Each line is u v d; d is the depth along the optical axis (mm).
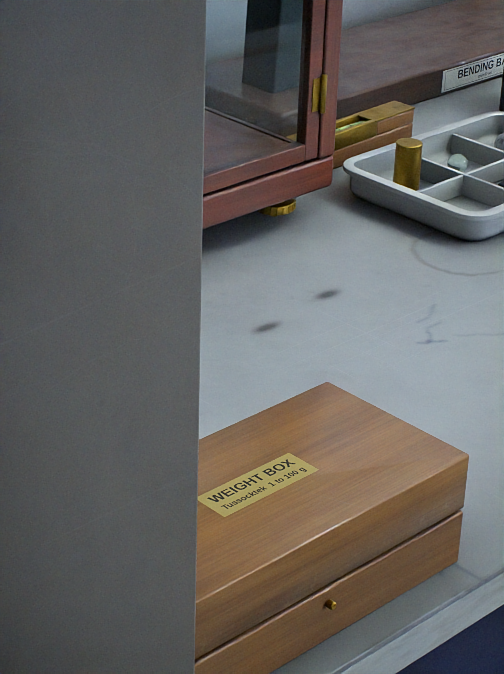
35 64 408
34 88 411
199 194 468
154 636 528
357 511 712
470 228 1125
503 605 839
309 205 1186
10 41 400
